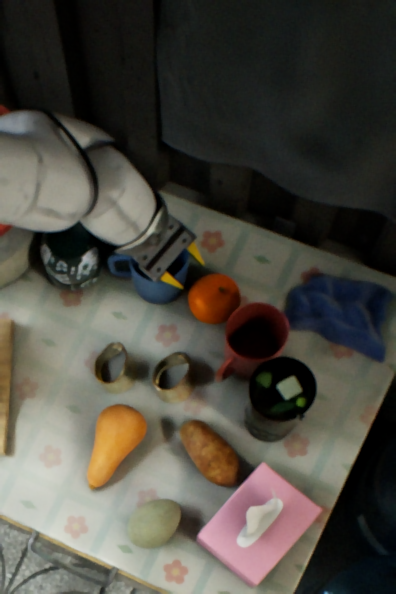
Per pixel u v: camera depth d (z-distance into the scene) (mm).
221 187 1221
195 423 1165
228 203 1254
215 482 1151
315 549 1797
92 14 1026
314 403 1182
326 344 1190
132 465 1210
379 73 728
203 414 1203
